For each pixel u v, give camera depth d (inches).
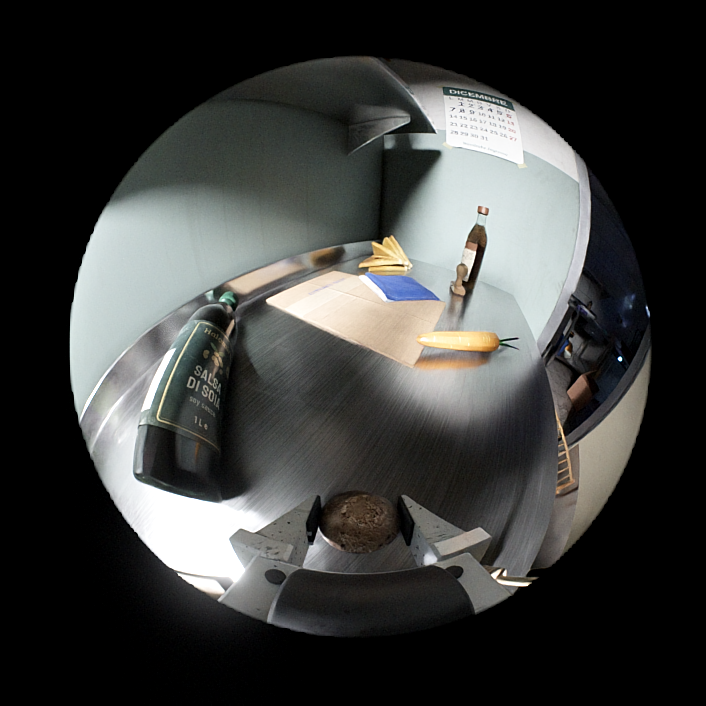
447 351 8.65
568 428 28.88
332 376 7.21
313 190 13.22
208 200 6.21
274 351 8.18
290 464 4.39
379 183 20.35
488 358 8.32
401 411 6.06
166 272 6.20
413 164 16.26
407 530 2.21
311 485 3.96
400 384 7.01
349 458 4.72
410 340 8.97
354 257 22.52
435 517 2.17
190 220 5.96
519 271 17.24
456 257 22.43
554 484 2.38
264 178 8.64
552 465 3.11
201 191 5.25
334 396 6.47
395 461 4.66
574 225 6.36
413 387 6.90
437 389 6.81
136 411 3.62
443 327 10.38
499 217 14.81
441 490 3.79
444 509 3.29
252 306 11.81
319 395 6.47
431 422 5.68
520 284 18.10
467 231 19.07
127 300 3.77
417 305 12.09
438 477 4.14
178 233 5.68
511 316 12.94
